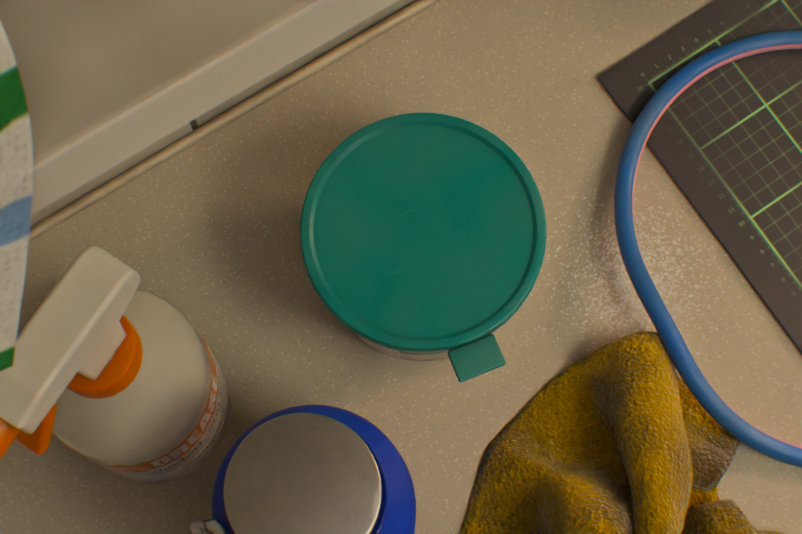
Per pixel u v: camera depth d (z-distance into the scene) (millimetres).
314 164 889
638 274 842
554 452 843
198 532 717
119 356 670
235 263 875
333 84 901
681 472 802
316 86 901
